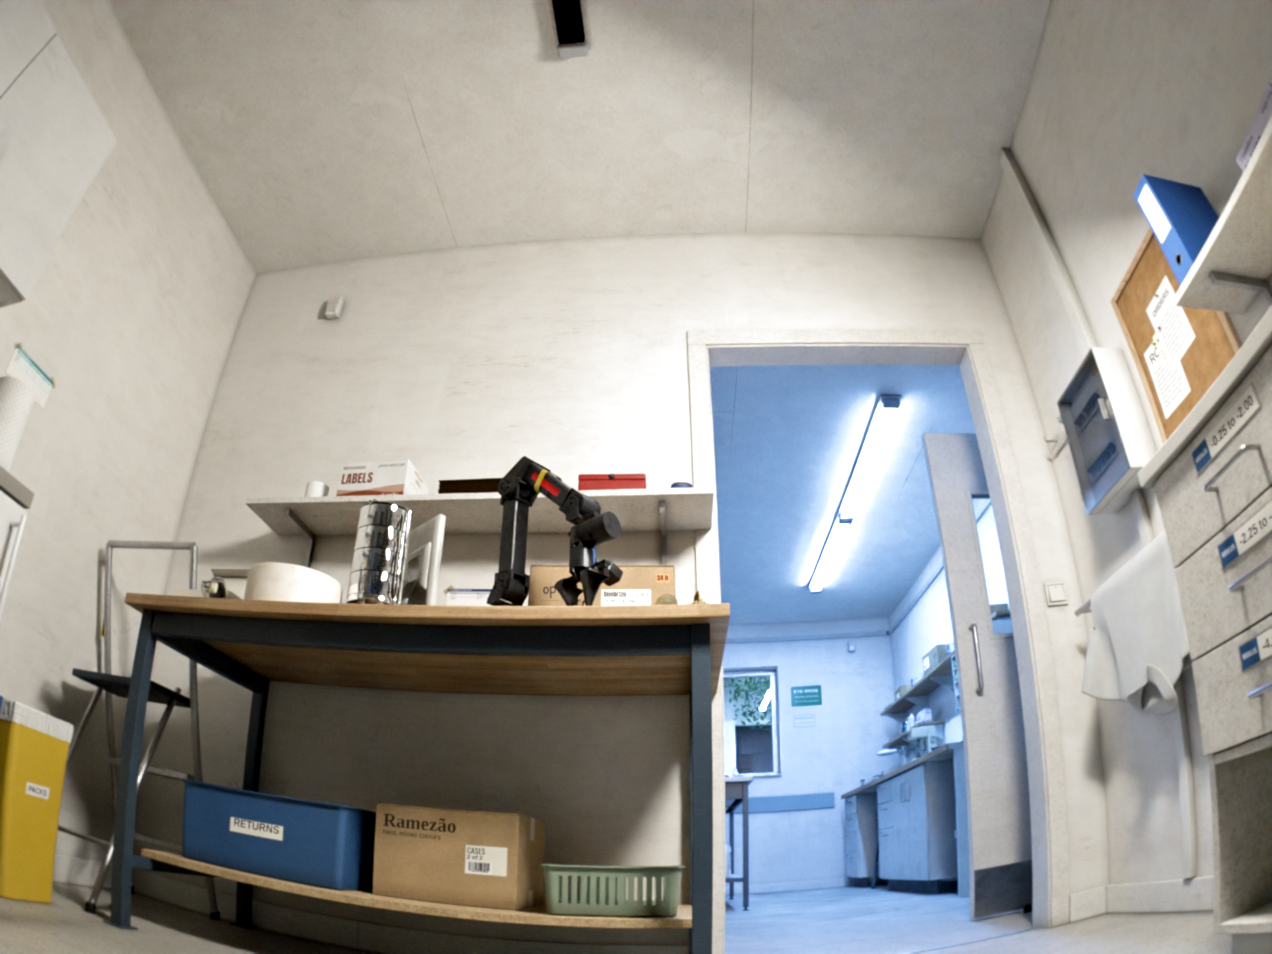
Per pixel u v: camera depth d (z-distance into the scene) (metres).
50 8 1.569
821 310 2.868
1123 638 1.763
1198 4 1.157
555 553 2.495
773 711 7.348
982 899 2.351
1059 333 2.353
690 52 2.322
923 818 4.189
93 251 2.081
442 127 2.609
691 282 2.978
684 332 2.864
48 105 1.423
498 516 2.420
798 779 6.874
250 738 2.194
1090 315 2.111
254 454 2.782
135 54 2.101
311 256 3.192
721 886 1.958
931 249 2.988
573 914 1.491
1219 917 0.760
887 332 2.784
